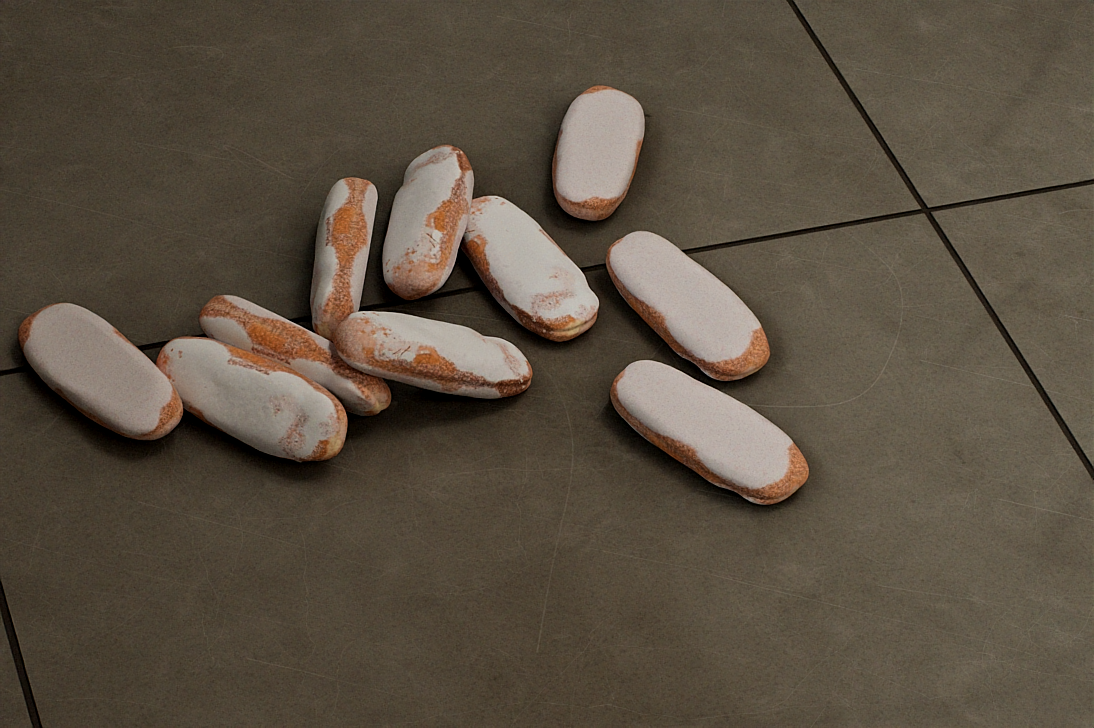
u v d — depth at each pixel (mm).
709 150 1637
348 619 1367
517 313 1510
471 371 1439
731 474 1425
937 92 1692
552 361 1504
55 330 1456
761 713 1344
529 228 1537
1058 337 1546
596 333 1522
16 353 1479
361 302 1525
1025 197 1629
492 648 1361
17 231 1546
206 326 1460
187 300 1517
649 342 1520
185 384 1435
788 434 1478
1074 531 1443
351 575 1387
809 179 1625
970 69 1711
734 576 1405
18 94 1629
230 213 1569
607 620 1379
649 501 1437
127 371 1429
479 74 1672
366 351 1411
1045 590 1413
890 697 1357
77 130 1610
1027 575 1419
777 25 1727
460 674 1348
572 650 1364
